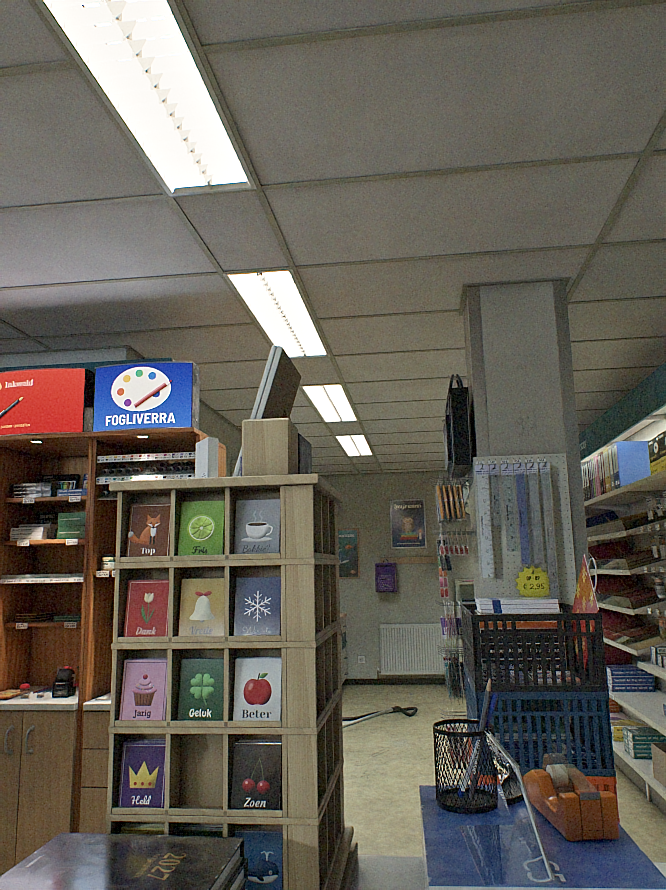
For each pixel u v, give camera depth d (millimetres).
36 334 3497
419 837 3668
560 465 2808
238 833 779
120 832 798
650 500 4301
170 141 1955
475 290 2998
